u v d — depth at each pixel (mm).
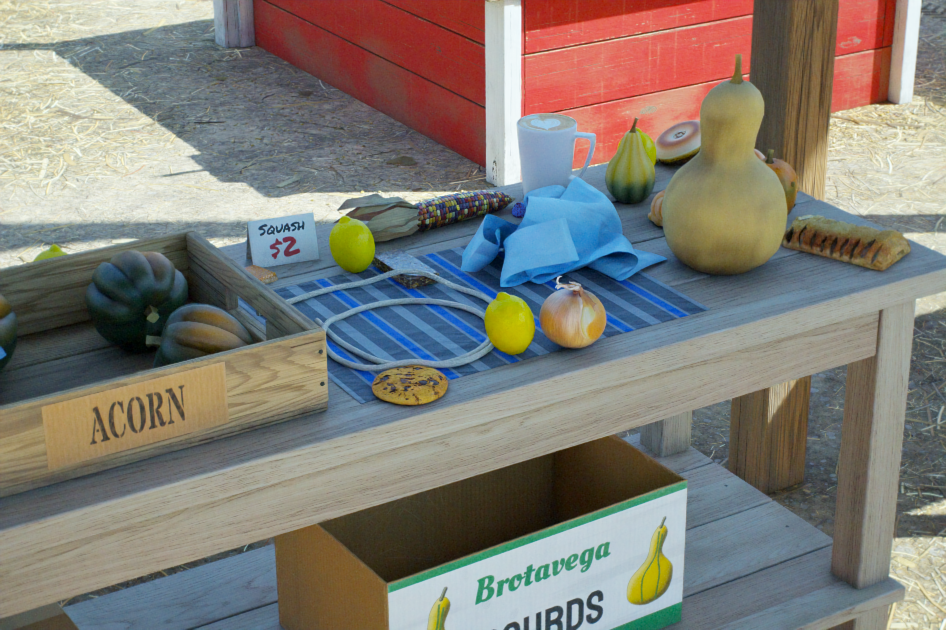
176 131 5170
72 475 1891
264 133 5146
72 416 1864
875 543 2555
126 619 2520
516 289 2335
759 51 2987
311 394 2008
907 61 5286
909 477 3314
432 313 2269
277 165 4898
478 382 2093
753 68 3010
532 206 2376
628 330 2217
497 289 2336
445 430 2048
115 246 2215
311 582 2378
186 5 6458
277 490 1998
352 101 5412
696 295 2314
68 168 4891
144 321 2108
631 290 2329
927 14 6246
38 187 4758
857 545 2550
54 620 2124
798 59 2938
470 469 2131
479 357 2146
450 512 2606
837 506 2569
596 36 4737
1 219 4548
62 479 1887
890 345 2428
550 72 4700
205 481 1905
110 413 1885
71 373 2096
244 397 1964
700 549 2674
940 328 3903
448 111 4963
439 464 2104
